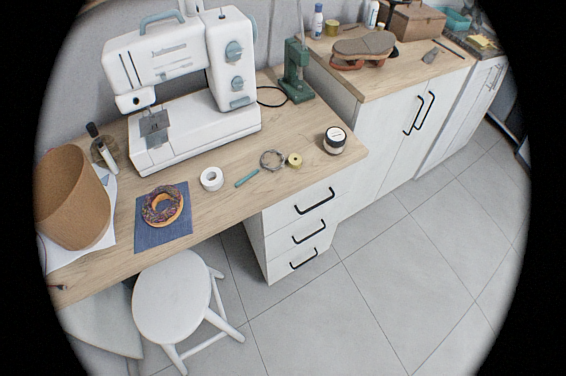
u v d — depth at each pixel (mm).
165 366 970
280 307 1139
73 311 621
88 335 653
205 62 539
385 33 741
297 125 752
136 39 454
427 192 1552
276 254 890
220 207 571
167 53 481
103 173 628
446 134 1382
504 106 1809
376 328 1081
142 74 480
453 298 1146
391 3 743
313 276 1228
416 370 965
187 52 503
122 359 870
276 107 805
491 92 1394
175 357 822
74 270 464
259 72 940
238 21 508
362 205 1326
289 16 867
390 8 763
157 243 511
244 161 659
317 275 1231
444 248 1314
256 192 598
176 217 537
